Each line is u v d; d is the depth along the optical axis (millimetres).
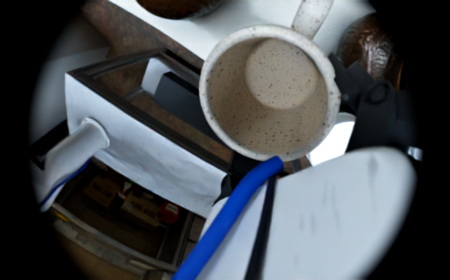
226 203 54
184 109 883
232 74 125
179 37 214
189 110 883
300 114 128
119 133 435
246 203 54
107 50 910
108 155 509
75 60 683
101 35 864
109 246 919
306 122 107
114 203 1540
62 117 963
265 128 132
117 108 382
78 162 344
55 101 753
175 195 586
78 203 1261
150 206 1513
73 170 329
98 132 418
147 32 853
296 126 117
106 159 526
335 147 149
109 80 1079
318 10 52
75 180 1370
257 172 57
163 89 824
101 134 429
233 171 111
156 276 1059
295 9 171
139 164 507
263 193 55
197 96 829
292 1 165
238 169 111
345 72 52
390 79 107
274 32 60
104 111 393
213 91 104
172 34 212
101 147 474
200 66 963
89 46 745
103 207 1275
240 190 54
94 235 789
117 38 879
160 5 119
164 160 474
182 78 876
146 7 124
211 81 97
